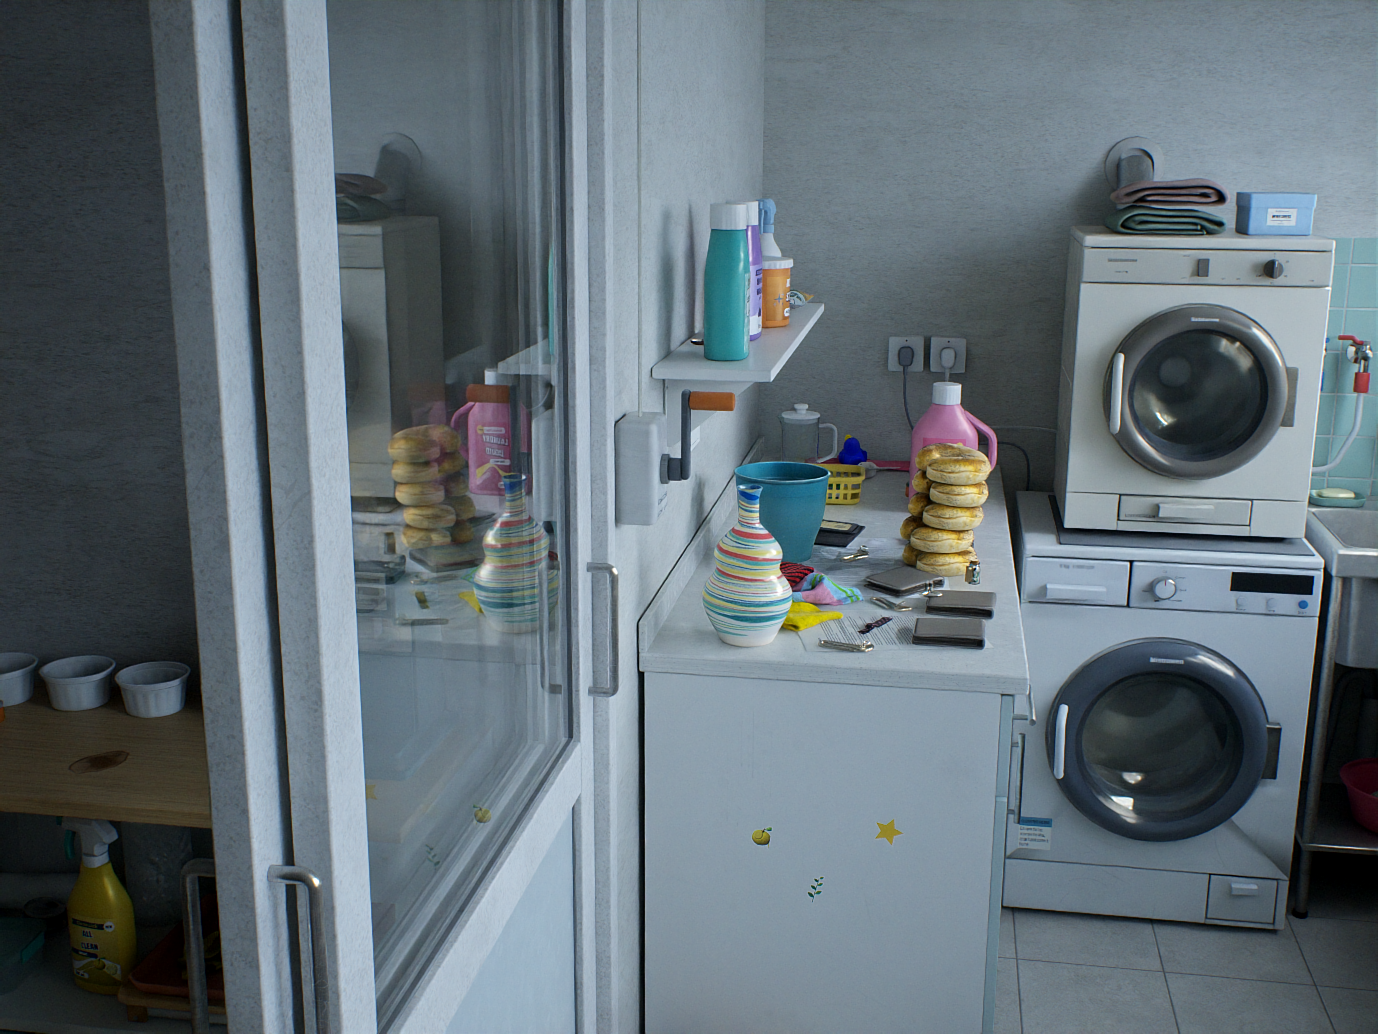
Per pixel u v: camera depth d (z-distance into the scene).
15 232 2.227
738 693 2.400
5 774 2.040
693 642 2.458
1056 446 3.618
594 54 1.972
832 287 3.757
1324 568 3.434
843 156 3.678
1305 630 3.186
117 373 2.254
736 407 3.444
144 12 2.117
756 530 2.412
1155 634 3.240
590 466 2.106
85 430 2.285
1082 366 3.215
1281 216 3.192
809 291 3.769
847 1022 2.506
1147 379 3.506
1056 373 3.718
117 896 2.096
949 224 3.676
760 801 2.438
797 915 2.475
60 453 2.301
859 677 2.357
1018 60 3.561
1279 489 3.209
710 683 2.404
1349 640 3.301
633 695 2.401
